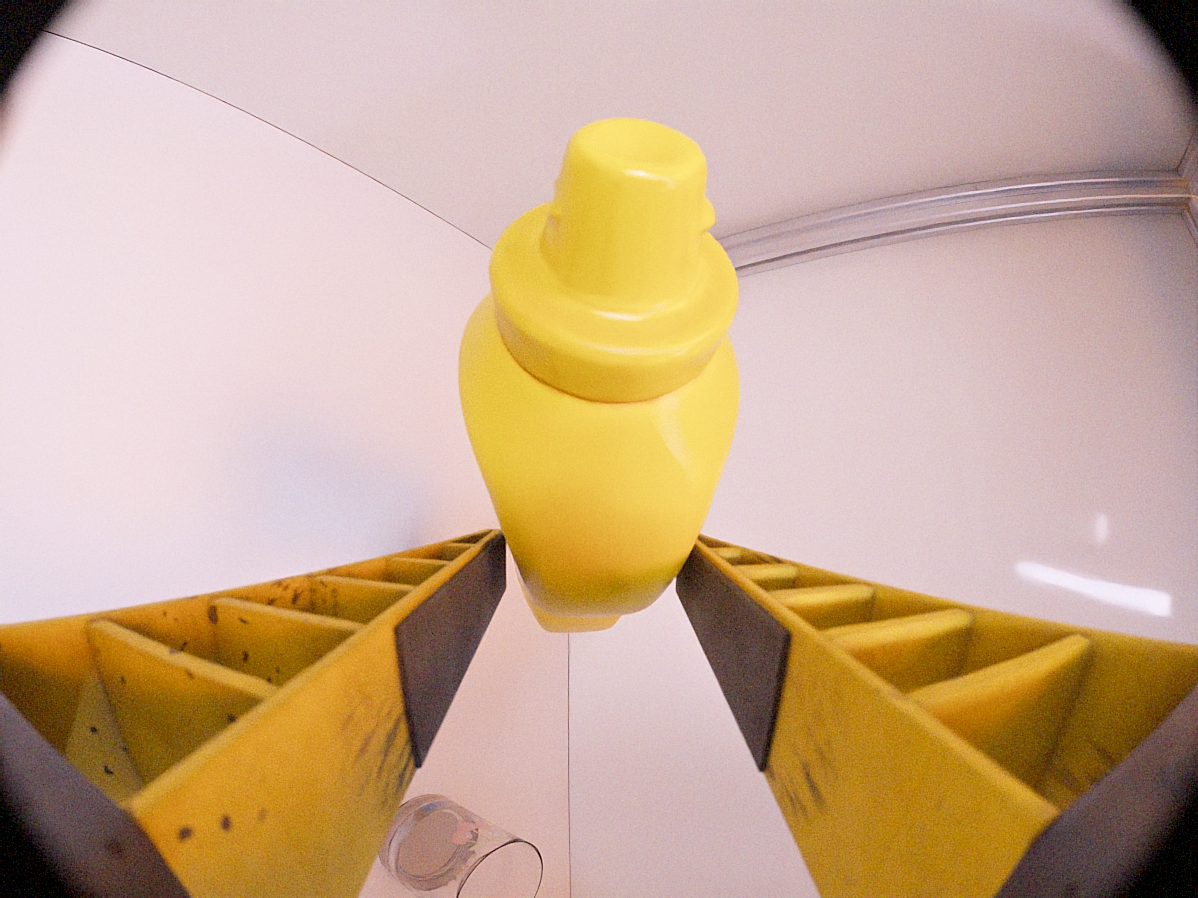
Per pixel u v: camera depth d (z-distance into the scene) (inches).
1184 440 5.62
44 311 4.11
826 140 9.75
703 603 3.22
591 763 15.28
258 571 8.13
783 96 8.57
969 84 6.43
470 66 7.98
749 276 15.22
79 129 3.79
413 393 12.43
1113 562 6.91
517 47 7.58
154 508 6.30
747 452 14.30
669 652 14.53
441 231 13.66
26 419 3.89
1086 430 8.01
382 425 11.47
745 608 2.31
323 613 2.22
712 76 8.30
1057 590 7.93
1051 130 6.46
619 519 3.02
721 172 11.63
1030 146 7.38
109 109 4.31
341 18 5.92
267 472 8.65
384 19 6.26
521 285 2.43
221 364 7.82
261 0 4.70
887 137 9.09
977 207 9.61
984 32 4.82
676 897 11.85
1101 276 7.70
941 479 10.64
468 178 11.91
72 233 4.40
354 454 10.67
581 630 6.78
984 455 9.95
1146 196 5.59
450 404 13.56
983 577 9.41
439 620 2.28
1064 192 7.68
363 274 11.16
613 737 15.01
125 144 5.00
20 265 3.40
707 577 3.16
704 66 8.03
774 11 6.24
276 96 7.49
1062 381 8.61
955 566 9.97
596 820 14.56
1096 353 7.89
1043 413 8.94
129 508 5.82
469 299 14.58
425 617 2.07
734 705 2.31
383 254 11.73
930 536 10.57
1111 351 7.54
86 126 3.93
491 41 7.35
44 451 4.24
